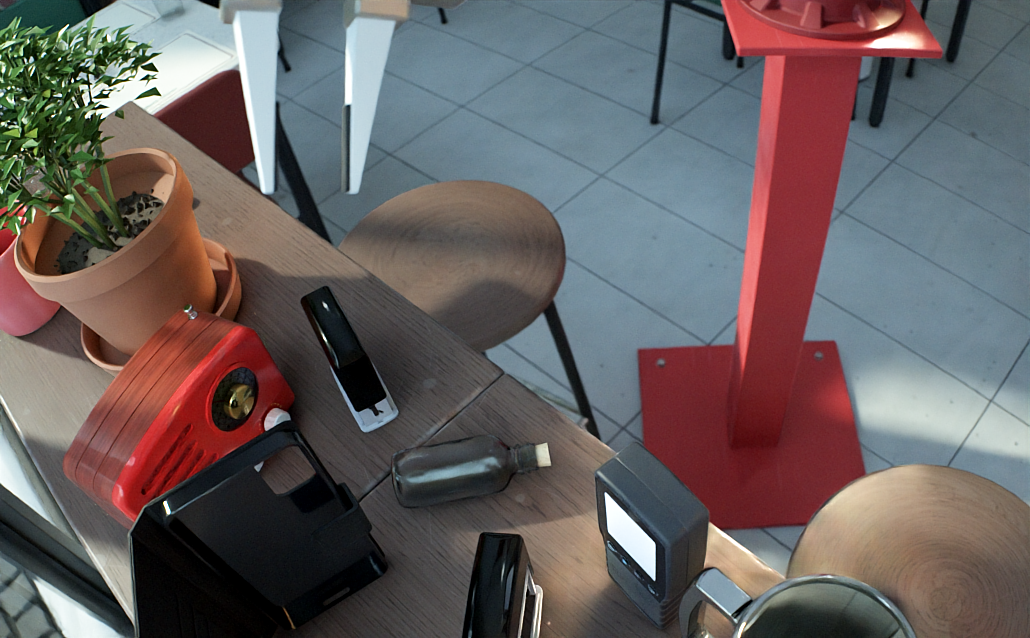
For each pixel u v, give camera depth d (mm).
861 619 344
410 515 525
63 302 539
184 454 490
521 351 1869
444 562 505
